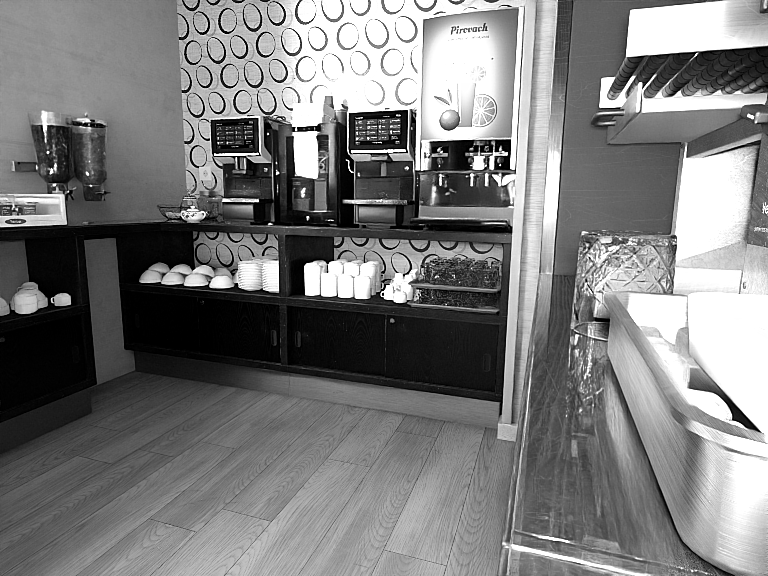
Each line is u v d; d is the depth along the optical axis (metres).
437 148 2.036
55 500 1.641
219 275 2.685
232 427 2.185
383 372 2.330
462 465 1.893
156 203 2.973
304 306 2.384
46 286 2.233
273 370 2.494
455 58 1.952
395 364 2.279
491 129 1.954
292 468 1.856
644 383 0.240
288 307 2.432
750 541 0.152
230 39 2.942
